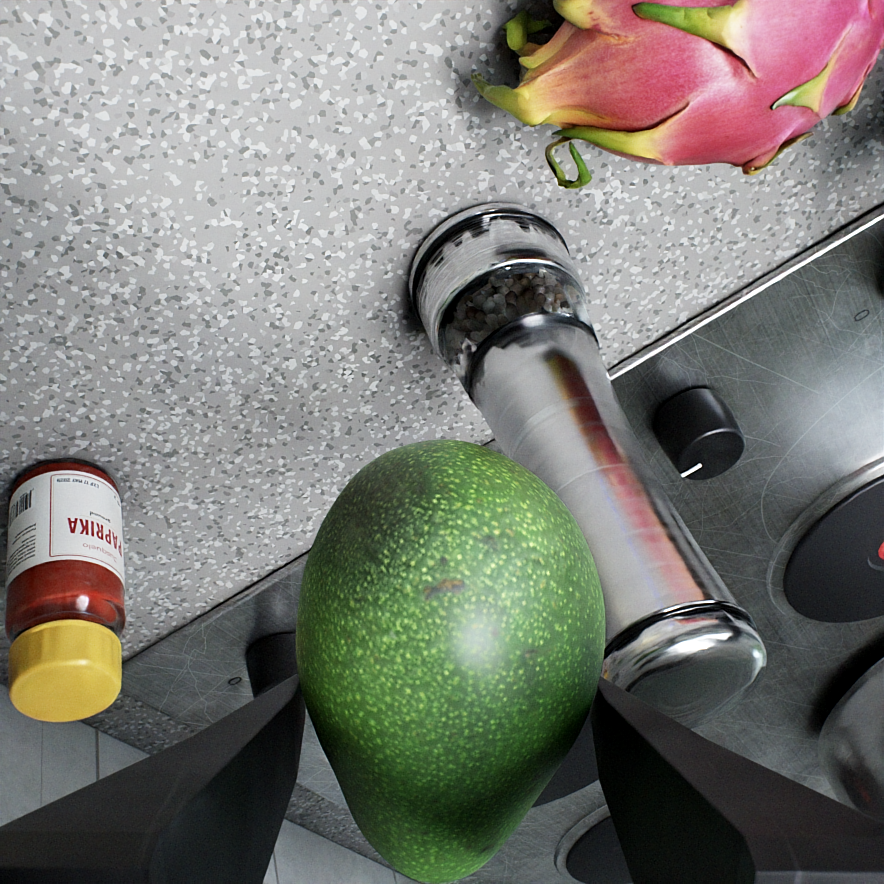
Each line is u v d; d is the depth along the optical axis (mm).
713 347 480
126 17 327
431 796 183
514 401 351
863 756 707
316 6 339
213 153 364
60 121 344
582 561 187
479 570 172
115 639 394
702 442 480
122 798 146
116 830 136
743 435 486
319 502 496
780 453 545
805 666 710
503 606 172
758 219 443
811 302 476
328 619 180
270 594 523
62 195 362
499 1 352
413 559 172
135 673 540
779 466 553
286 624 543
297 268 405
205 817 152
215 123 357
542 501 185
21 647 378
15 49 326
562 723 185
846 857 132
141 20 329
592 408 339
